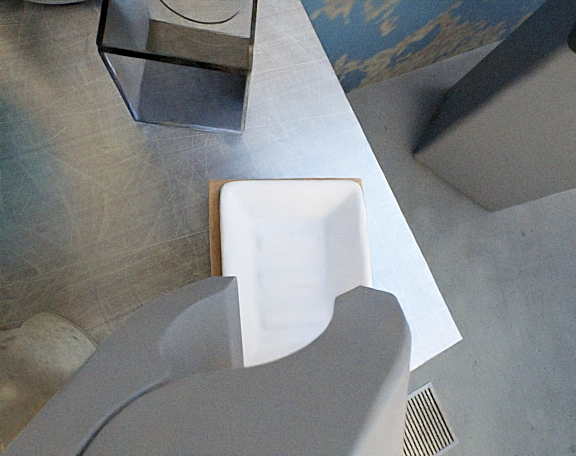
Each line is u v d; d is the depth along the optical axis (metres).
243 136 0.263
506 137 0.961
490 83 0.956
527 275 1.284
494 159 1.053
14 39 0.244
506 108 0.885
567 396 1.230
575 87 0.755
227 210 0.202
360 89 1.286
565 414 1.217
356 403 0.077
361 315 0.116
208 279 0.158
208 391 0.082
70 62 0.248
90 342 0.212
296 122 0.273
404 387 0.095
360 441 0.069
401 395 0.092
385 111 1.290
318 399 0.079
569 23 0.737
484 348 1.202
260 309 0.221
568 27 0.730
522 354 1.225
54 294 0.221
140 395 0.082
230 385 0.083
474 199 1.271
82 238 0.230
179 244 0.241
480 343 1.203
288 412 0.075
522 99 0.842
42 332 0.185
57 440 0.071
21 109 0.237
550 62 0.742
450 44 1.261
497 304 1.241
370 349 0.096
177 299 0.128
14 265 0.220
